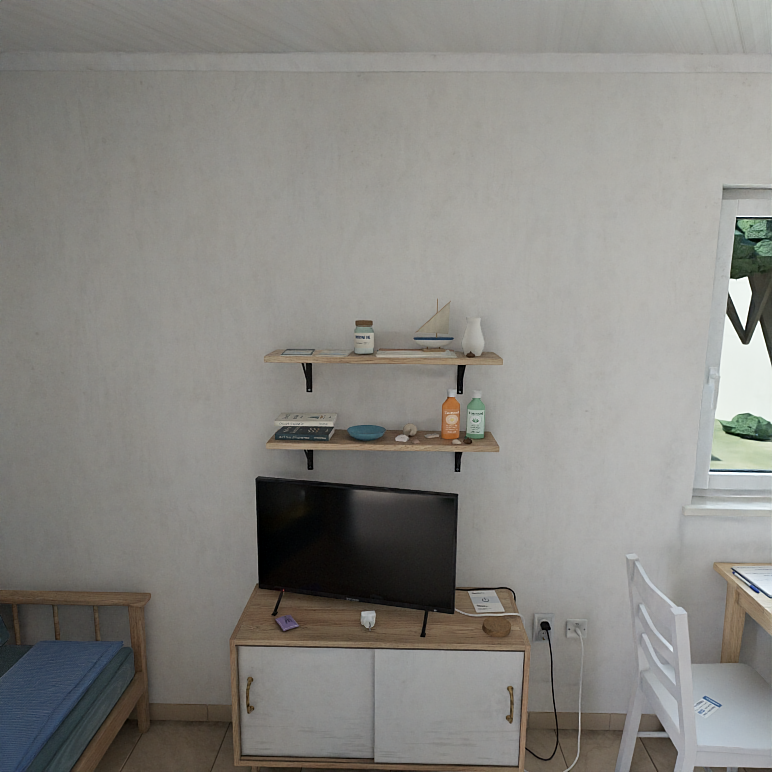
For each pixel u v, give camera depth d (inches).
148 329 85.37
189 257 83.53
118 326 85.38
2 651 87.41
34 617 93.48
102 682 80.88
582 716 94.22
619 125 79.47
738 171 80.17
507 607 85.29
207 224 82.71
